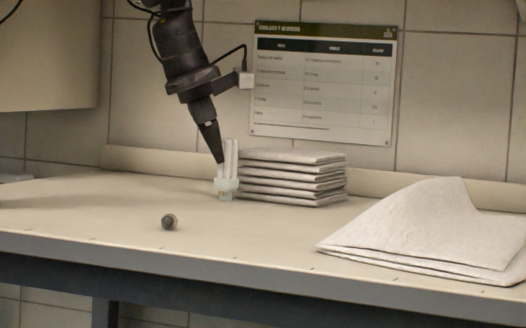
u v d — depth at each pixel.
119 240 1.358
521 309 1.142
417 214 1.438
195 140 2.074
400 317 1.235
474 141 1.865
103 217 1.532
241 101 2.031
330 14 1.949
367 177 1.915
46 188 1.804
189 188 1.907
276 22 1.987
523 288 1.199
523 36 1.821
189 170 2.052
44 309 2.238
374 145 1.932
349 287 1.216
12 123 2.236
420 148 1.903
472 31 1.852
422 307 1.185
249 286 1.264
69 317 2.216
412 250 1.303
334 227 1.558
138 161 2.094
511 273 1.242
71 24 2.034
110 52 2.133
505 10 1.828
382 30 1.910
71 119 2.180
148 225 1.485
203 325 2.096
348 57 1.938
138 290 1.367
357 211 1.735
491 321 1.156
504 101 1.840
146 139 2.116
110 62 2.135
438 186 1.595
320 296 1.230
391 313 1.239
